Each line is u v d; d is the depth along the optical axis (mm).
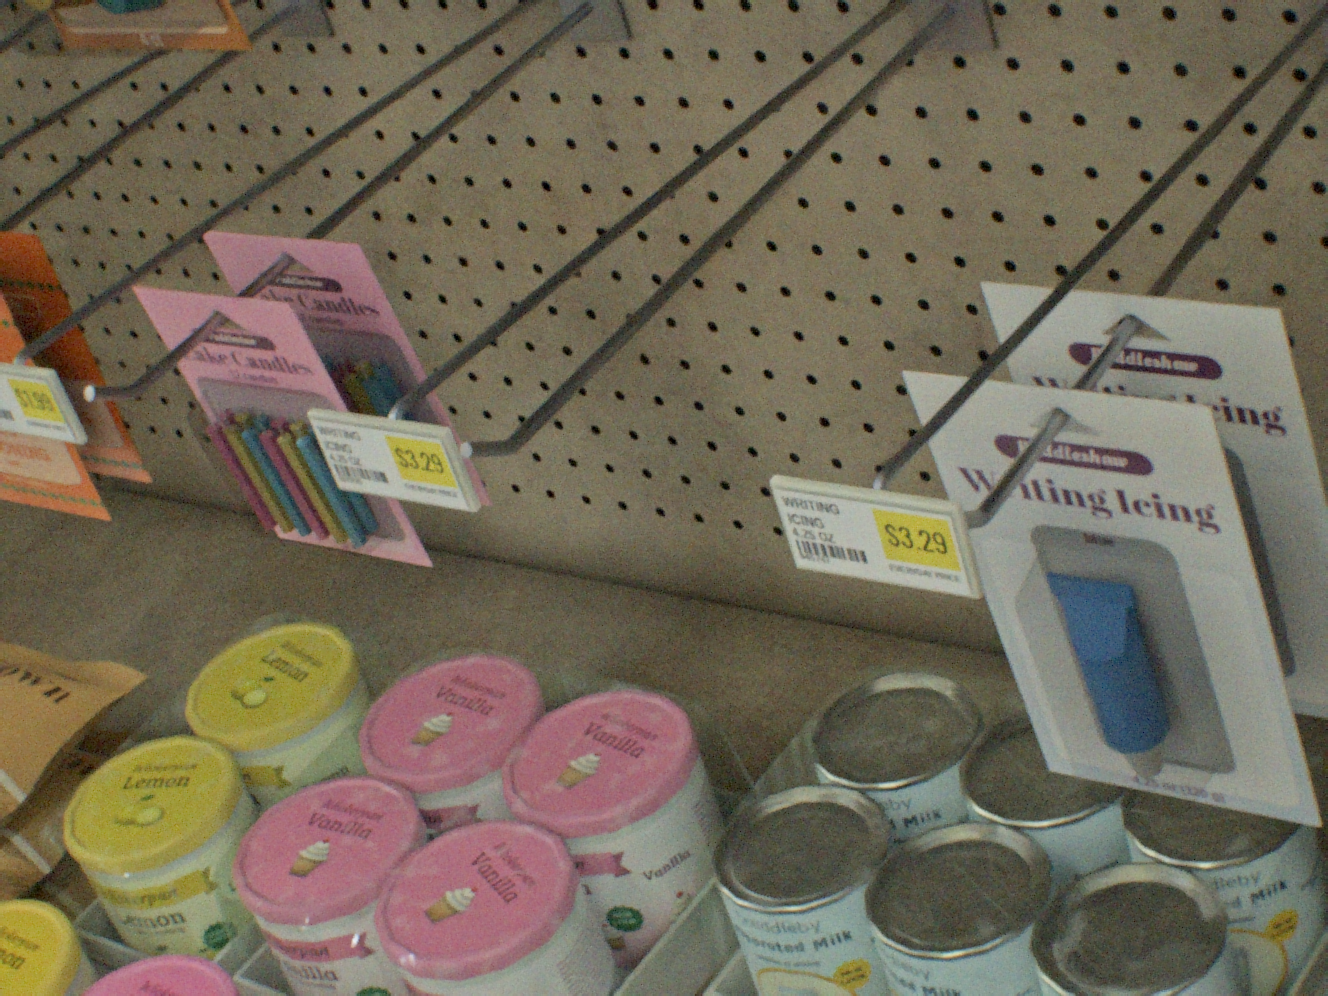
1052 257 1067
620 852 1078
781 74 1090
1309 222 978
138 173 1411
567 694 1312
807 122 1099
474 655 1189
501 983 1023
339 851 1098
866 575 687
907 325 1142
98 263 1492
